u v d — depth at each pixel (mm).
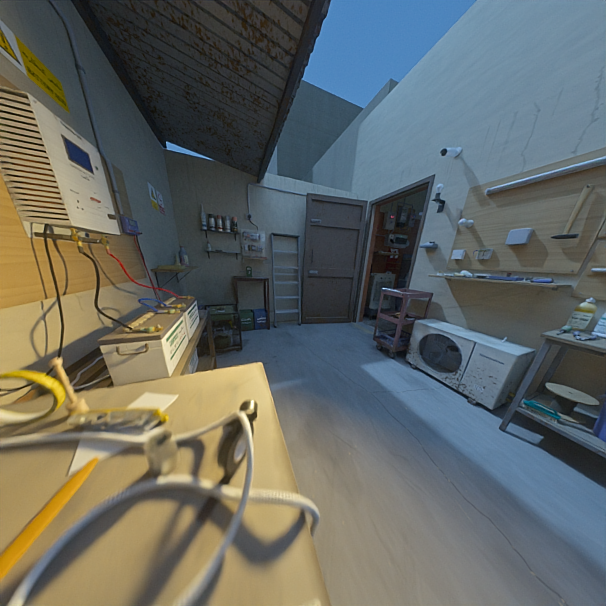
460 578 631
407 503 825
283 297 2881
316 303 3117
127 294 1121
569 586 625
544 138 1230
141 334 629
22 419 276
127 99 1314
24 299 557
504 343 1380
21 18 631
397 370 1885
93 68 979
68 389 279
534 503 847
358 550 683
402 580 622
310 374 1748
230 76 1150
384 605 574
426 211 1995
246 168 2235
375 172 2637
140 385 369
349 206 2718
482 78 1495
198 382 386
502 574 644
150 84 1317
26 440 246
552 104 1190
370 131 2667
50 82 717
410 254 3910
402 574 634
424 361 1969
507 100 1375
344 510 792
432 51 1825
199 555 162
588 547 718
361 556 669
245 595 144
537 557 686
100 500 195
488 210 1509
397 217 3459
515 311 1419
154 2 869
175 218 2230
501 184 1426
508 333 1466
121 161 1173
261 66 1068
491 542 719
